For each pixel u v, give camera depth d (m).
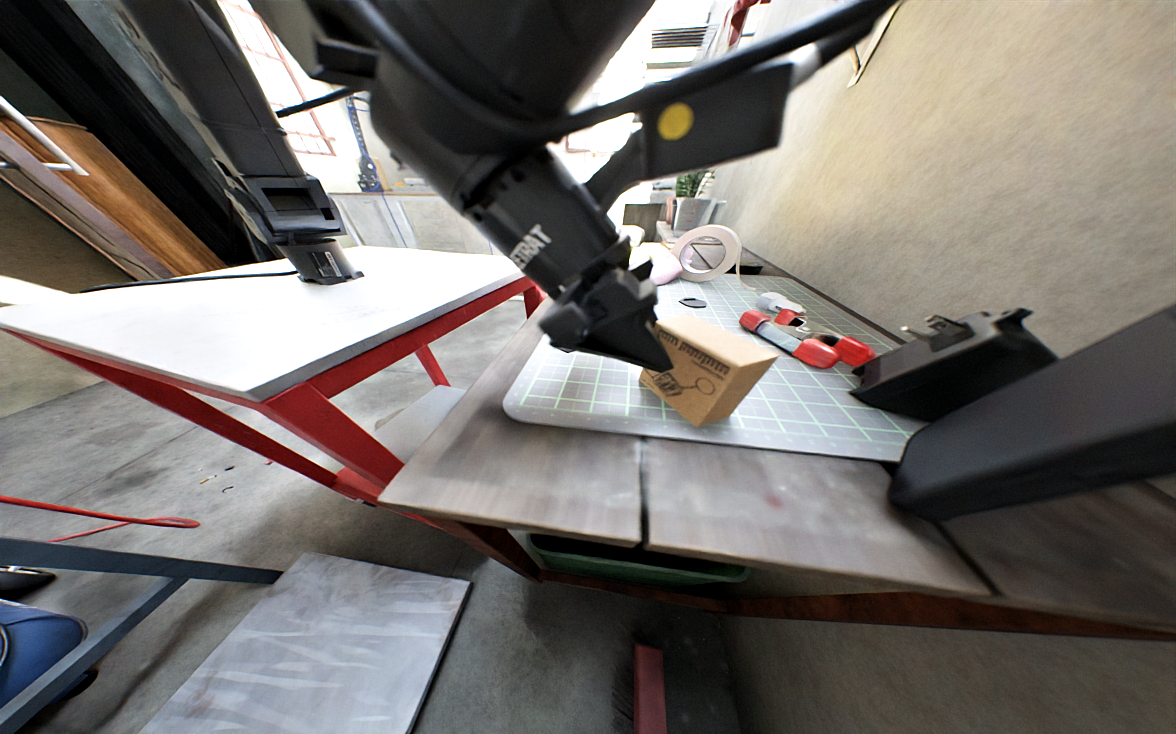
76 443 0.977
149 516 0.765
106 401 1.166
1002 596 0.113
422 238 2.319
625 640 0.562
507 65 0.079
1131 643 0.155
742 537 0.130
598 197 0.130
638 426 0.185
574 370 0.241
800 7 0.661
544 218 0.121
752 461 0.166
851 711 0.297
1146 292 0.168
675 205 1.095
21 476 0.867
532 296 0.516
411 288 0.347
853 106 0.436
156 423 1.061
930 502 0.122
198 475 0.874
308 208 0.294
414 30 0.075
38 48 2.052
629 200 1.865
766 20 0.871
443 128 0.097
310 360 0.205
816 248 0.470
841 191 0.433
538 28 0.071
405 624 0.531
